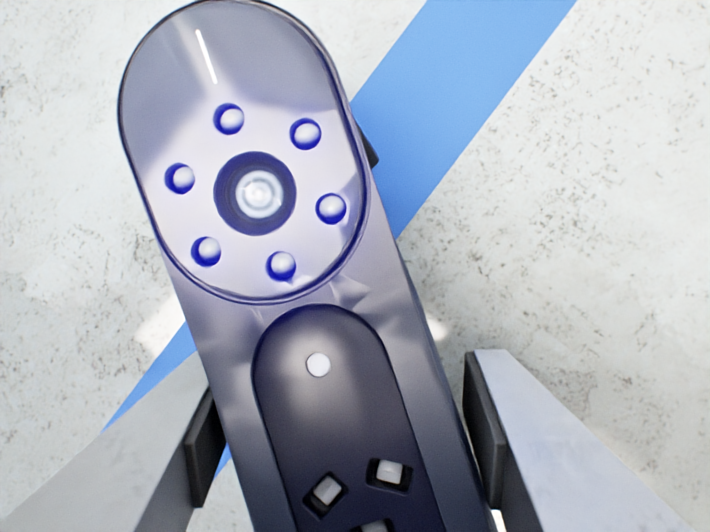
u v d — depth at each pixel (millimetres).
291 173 98
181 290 103
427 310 162
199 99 97
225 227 99
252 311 103
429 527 100
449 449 99
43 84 178
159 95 97
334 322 104
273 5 97
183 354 168
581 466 87
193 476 99
